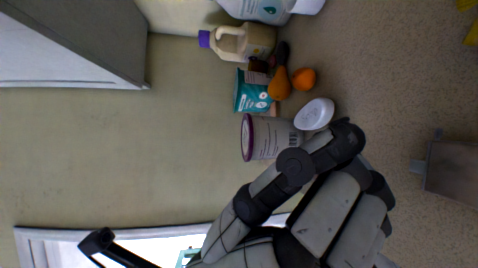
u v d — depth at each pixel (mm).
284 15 350
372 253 77
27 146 458
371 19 154
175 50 594
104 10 307
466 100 82
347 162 75
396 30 128
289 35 367
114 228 527
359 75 173
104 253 110
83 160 509
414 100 117
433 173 87
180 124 595
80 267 953
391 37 134
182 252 2568
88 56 280
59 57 268
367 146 163
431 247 96
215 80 631
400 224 123
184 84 601
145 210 558
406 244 115
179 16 494
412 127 119
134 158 553
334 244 70
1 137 431
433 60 101
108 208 526
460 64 84
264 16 358
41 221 462
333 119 218
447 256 84
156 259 2340
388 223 85
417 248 106
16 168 445
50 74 350
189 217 597
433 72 102
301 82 248
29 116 462
